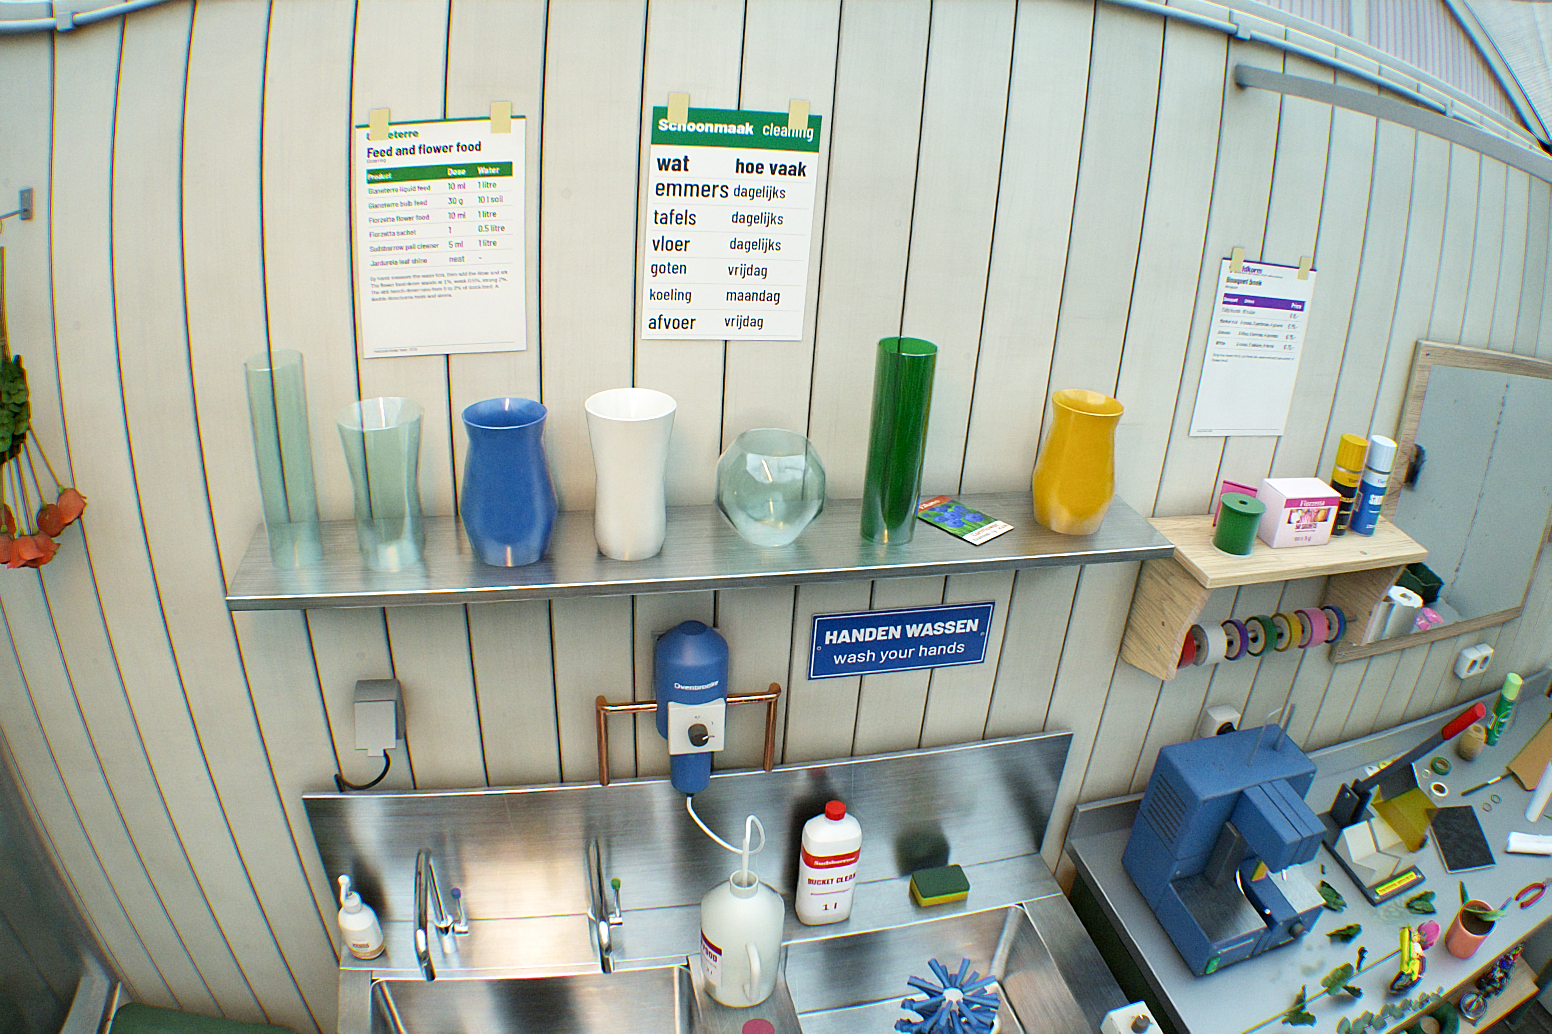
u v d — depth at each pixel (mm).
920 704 1667
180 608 1266
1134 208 1380
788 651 1553
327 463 1246
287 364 1177
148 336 1101
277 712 1376
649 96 1159
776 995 1523
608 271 1240
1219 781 1592
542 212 1190
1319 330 1557
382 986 1440
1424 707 2140
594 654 1470
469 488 1178
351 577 1153
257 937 1553
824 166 1250
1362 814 1906
